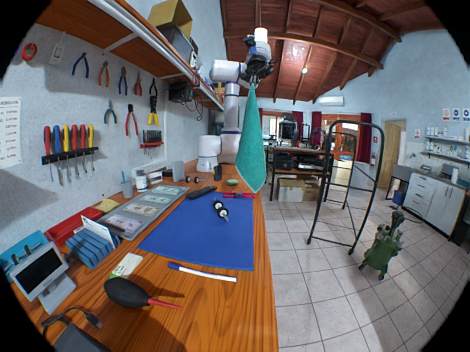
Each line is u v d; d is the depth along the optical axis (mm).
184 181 847
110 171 538
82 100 317
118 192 594
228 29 2393
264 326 140
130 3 294
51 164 226
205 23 1365
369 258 799
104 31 220
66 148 272
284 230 1588
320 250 1195
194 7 943
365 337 271
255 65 416
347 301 591
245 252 313
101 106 426
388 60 1743
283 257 1163
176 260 271
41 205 176
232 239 361
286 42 2476
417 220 1202
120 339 71
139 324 111
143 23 273
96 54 293
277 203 2333
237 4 1758
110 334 70
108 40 280
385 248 669
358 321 405
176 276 228
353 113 3335
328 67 2896
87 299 103
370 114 2852
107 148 508
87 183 401
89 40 217
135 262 234
